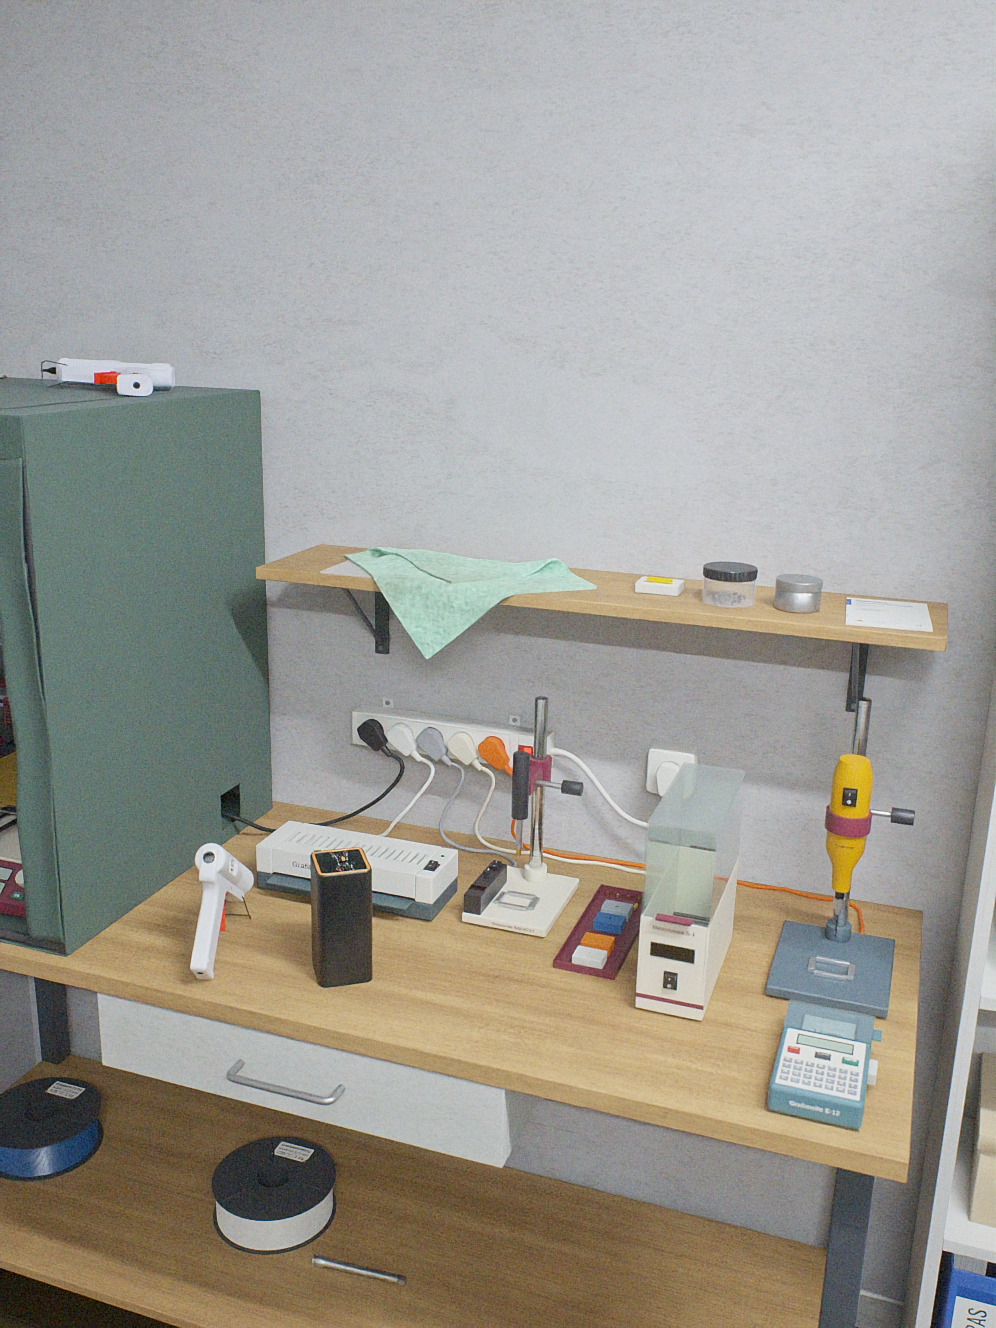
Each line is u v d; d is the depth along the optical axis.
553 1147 2.149
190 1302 1.841
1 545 1.485
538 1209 2.049
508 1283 1.892
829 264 1.635
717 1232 2.008
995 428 1.619
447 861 1.770
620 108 1.673
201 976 1.570
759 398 1.710
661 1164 2.084
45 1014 2.377
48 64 1.942
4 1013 2.417
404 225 1.816
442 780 2.035
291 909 1.770
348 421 1.926
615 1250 1.964
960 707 1.726
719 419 1.735
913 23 1.532
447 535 1.920
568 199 1.727
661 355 1.739
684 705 1.861
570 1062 1.428
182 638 1.795
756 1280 1.910
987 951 1.620
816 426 1.694
